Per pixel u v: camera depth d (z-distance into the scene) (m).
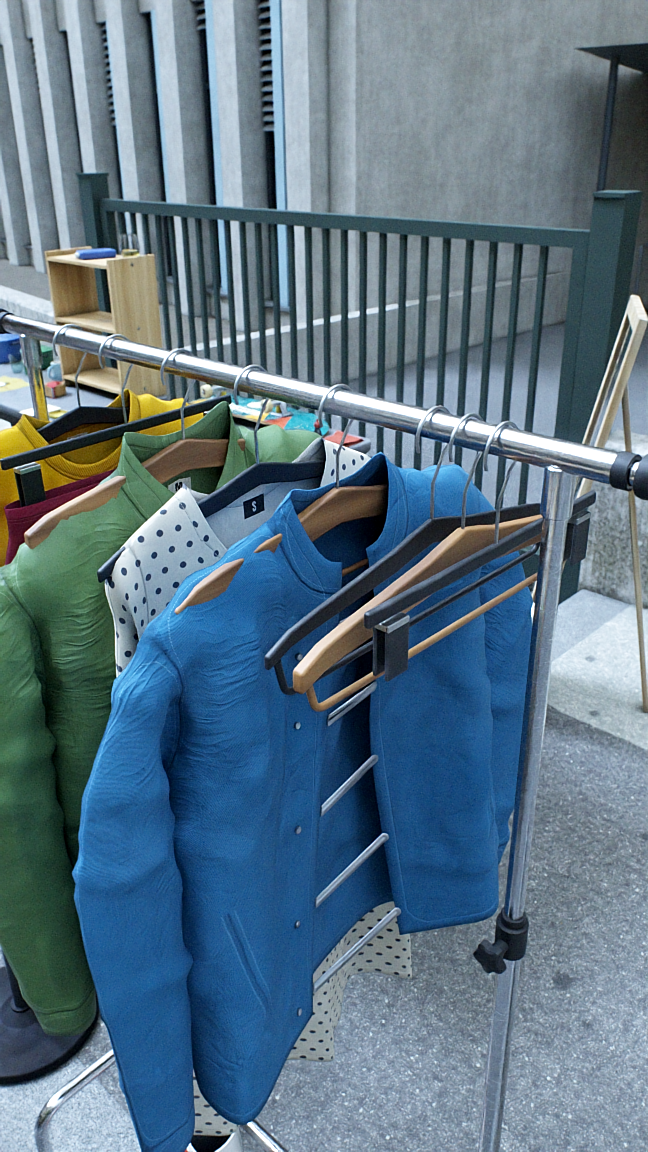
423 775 1.141
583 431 3.566
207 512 0.944
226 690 0.831
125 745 0.786
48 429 1.166
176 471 1.059
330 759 1.087
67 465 1.184
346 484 0.930
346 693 0.753
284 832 0.992
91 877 0.796
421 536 0.825
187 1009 0.948
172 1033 0.922
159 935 0.866
